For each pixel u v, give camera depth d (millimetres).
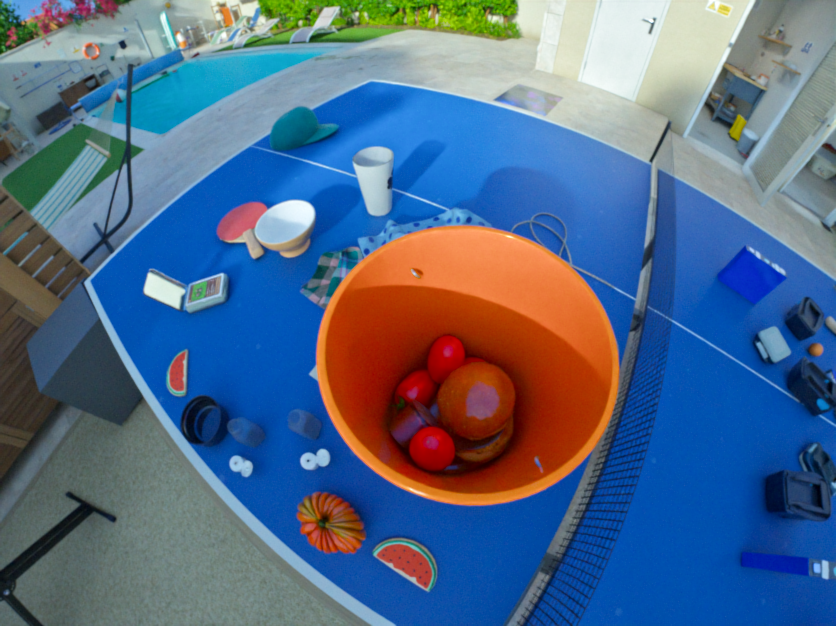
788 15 2079
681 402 476
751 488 365
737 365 506
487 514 406
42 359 794
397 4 5661
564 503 406
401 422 404
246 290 632
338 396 248
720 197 2156
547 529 386
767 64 2596
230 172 907
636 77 2706
